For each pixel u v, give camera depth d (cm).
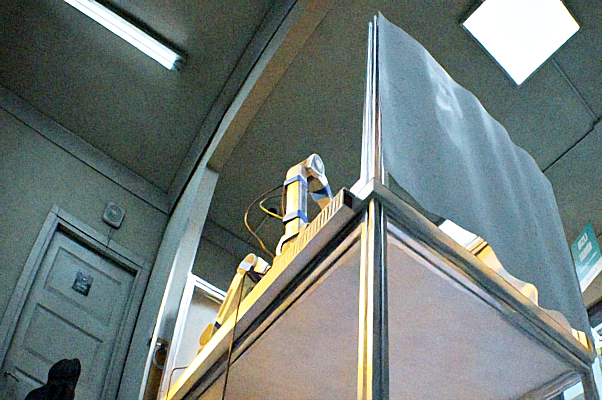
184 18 263.4
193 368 132.3
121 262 318.4
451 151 112.1
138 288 317.6
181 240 240.0
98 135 320.1
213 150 271.2
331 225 90.6
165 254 282.8
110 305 302.5
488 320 114.7
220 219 385.5
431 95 121.5
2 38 247.5
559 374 134.9
